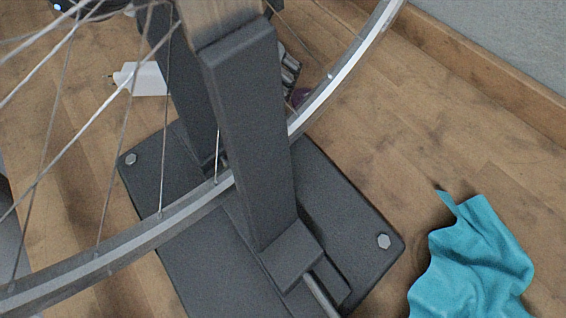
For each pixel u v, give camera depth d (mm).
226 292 398
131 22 736
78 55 676
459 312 378
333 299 382
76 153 540
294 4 762
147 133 560
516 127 552
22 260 769
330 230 439
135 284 424
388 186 495
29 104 603
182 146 514
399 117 568
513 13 515
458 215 420
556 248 438
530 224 458
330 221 446
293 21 726
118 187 503
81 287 315
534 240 445
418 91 602
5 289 280
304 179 483
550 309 398
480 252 427
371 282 402
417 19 635
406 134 548
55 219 476
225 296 396
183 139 487
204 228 444
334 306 378
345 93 602
